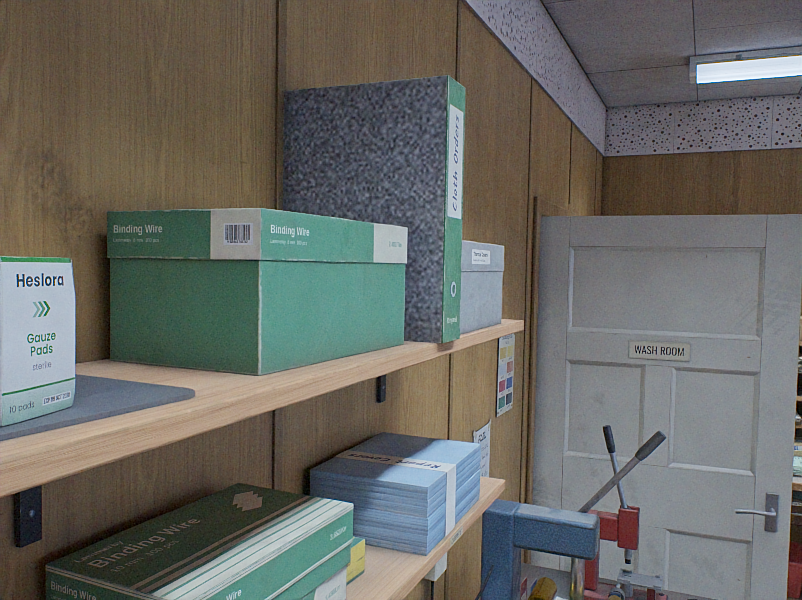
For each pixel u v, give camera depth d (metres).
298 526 0.806
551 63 2.793
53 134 0.709
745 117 3.965
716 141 4.029
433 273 0.991
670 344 2.564
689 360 2.543
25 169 0.682
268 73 1.047
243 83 0.992
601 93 3.922
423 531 1.092
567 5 2.619
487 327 1.266
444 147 0.977
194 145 0.903
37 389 0.460
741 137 3.977
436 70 1.678
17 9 0.668
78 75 0.734
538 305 2.737
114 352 0.754
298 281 0.727
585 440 2.704
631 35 2.942
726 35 2.925
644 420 2.612
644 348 2.597
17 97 0.671
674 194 4.141
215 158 0.942
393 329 0.935
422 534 1.093
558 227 2.697
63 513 0.738
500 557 1.769
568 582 2.367
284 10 1.070
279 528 0.798
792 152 3.891
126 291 0.743
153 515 0.860
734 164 4.008
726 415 2.518
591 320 2.677
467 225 1.938
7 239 0.667
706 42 3.019
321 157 1.055
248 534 0.777
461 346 1.096
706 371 2.533
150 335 0.731
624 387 2.643
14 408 0.441
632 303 2.620
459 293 1.049
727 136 4.006
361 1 1.311
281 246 0.695
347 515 0.872
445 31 1.724
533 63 2.518
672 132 4.120
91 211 0.756
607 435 2.233
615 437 2.663
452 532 1.194
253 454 1.048
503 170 2.253
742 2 2.563
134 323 0.740
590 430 2.695
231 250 0.680
